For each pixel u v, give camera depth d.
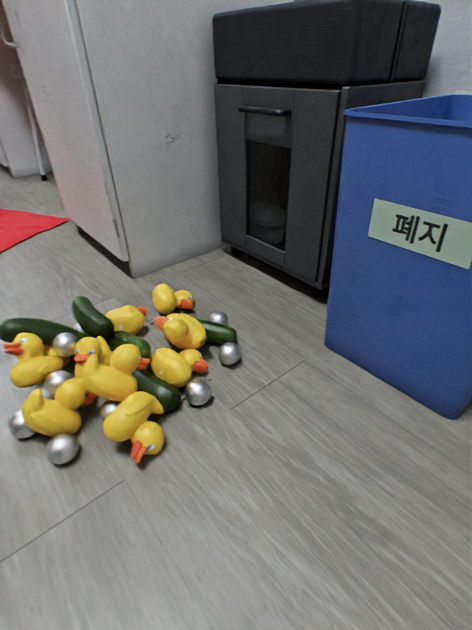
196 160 0.929
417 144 0.442
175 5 0.743
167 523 0.453
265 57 0.692
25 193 1.604
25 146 1.801
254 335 0.760
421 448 0.536
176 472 0.509
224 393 0.629
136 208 0.880
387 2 0.569
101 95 0.727
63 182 1.073
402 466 0.513
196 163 0.933
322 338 0.749
